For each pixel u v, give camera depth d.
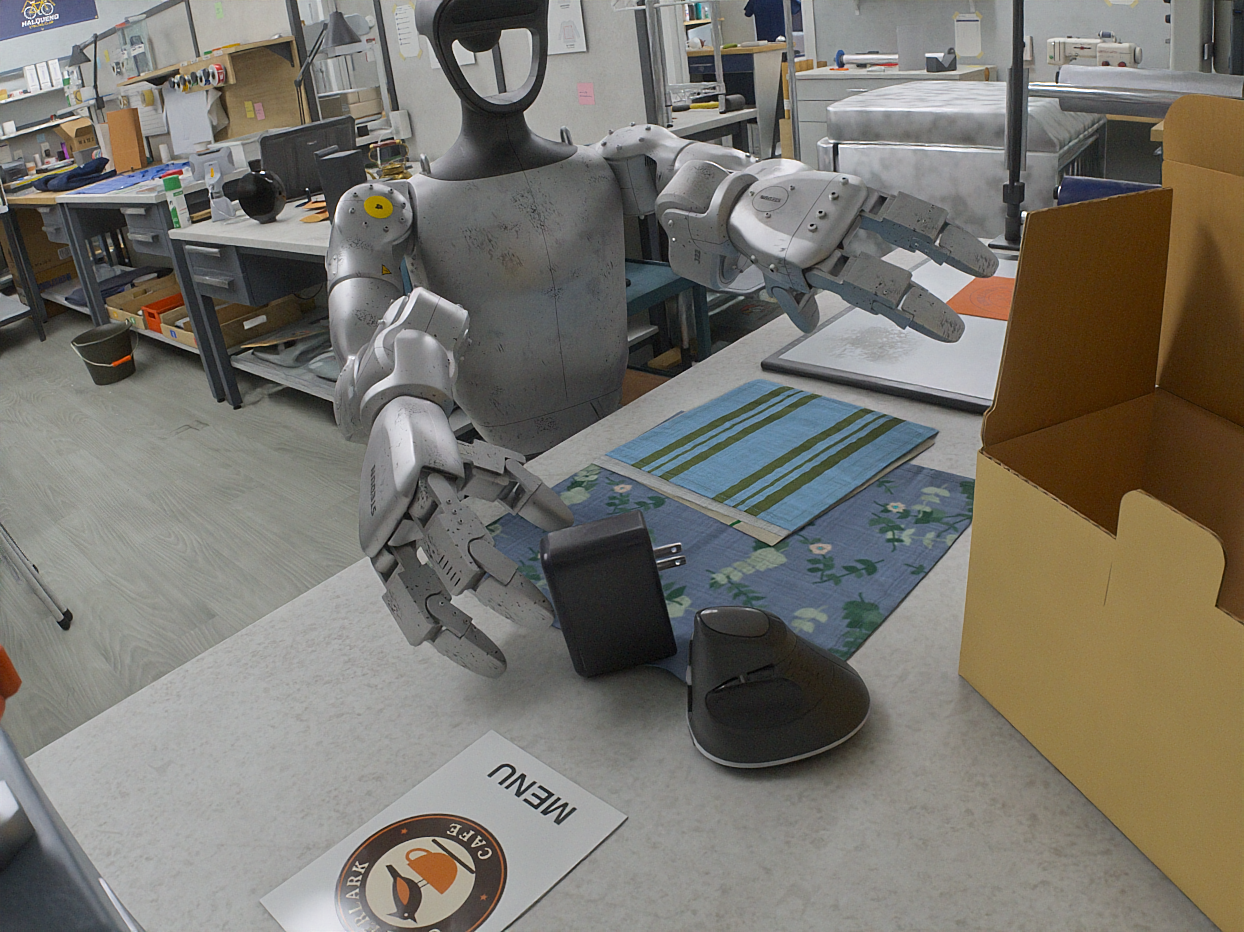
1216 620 0.288
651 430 0.787
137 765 0.476
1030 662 0.406
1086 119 2.166
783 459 0.711
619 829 0.412
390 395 0.528
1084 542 0.353
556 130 3.210
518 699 0.504
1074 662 0.373
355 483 2.781
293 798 0.448
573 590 0.479
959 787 0.405
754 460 0.716
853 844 0.386
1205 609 0.293
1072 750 0.386
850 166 2.225
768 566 0.590
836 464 0.694
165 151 4.572
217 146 3.526
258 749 0.484
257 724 0.503
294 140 3.198
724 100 3.183
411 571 0.497
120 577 2.414
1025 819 0.381
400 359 0.540
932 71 3.902
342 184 2.605
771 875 0.377
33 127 6.733
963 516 0.612
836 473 0.682
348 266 0.753
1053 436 0.426
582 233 0.838
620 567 0.477
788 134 4.570
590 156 0.853
